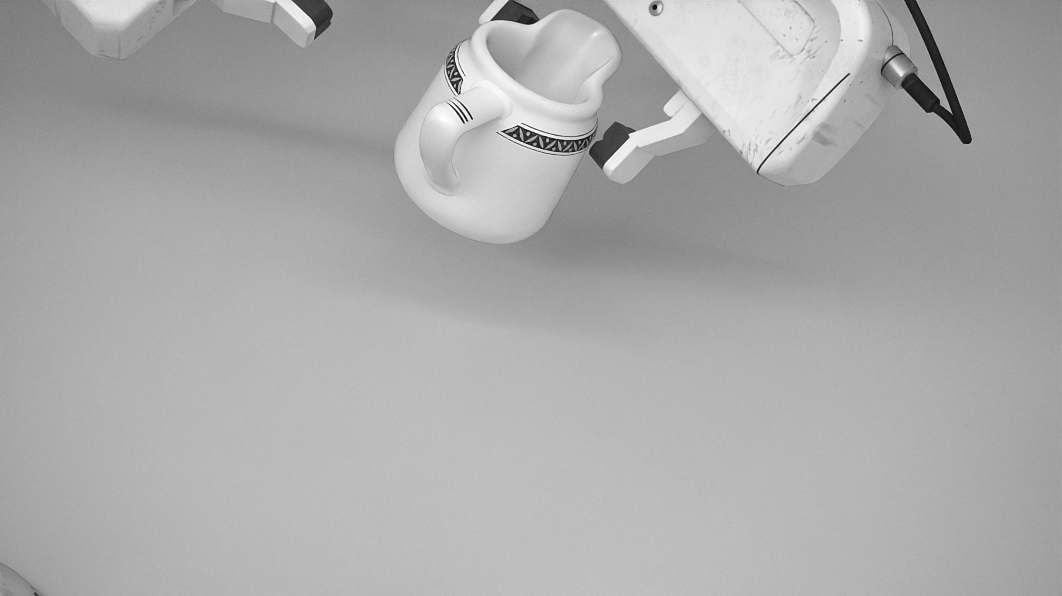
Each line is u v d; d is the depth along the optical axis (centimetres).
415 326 92.6
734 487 88.7
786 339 92.1
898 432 89.9
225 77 99.1
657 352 91.9
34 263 94.3
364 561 87.2
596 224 95.0
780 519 88.0
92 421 90.5
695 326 92.5
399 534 87.8
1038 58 99.3
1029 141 97.0
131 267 94.2
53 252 94.6
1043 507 88.1
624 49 99.7
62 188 96.2
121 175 96.5
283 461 89.5
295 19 80.5
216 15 100.9
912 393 90.8
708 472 89.1
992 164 96.4
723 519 88.0
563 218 95.2
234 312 93.0
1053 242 94.4
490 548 87.5
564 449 89.6
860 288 93.3
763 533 87.7
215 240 94.8
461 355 91.9
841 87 74.9
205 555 87.4
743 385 91.0
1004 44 99.7
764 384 91.1
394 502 88.5
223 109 98.3
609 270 93.9
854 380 91.1
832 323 92.5
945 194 95.7
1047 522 87.8
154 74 99.3
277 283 93.7
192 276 93.9
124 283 93.8
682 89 78.7
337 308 93.1
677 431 90.0
